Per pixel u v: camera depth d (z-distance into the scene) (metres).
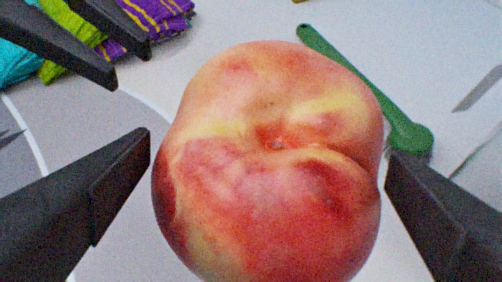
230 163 0.118
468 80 0.486
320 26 0.562
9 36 0.179
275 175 0.113
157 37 0.546
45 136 0.514
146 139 0.137
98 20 0.181
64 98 0.544
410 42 0.528
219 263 0.120
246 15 0.591
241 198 0.113
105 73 0.161
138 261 0.413
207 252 0.120
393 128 0.426
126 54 0.576
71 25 0.518
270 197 0.112
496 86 0.477
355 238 0.114
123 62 0.568
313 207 0.109
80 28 0.511
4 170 0.493
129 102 0.528
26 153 0.503
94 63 0.162
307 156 0.115
